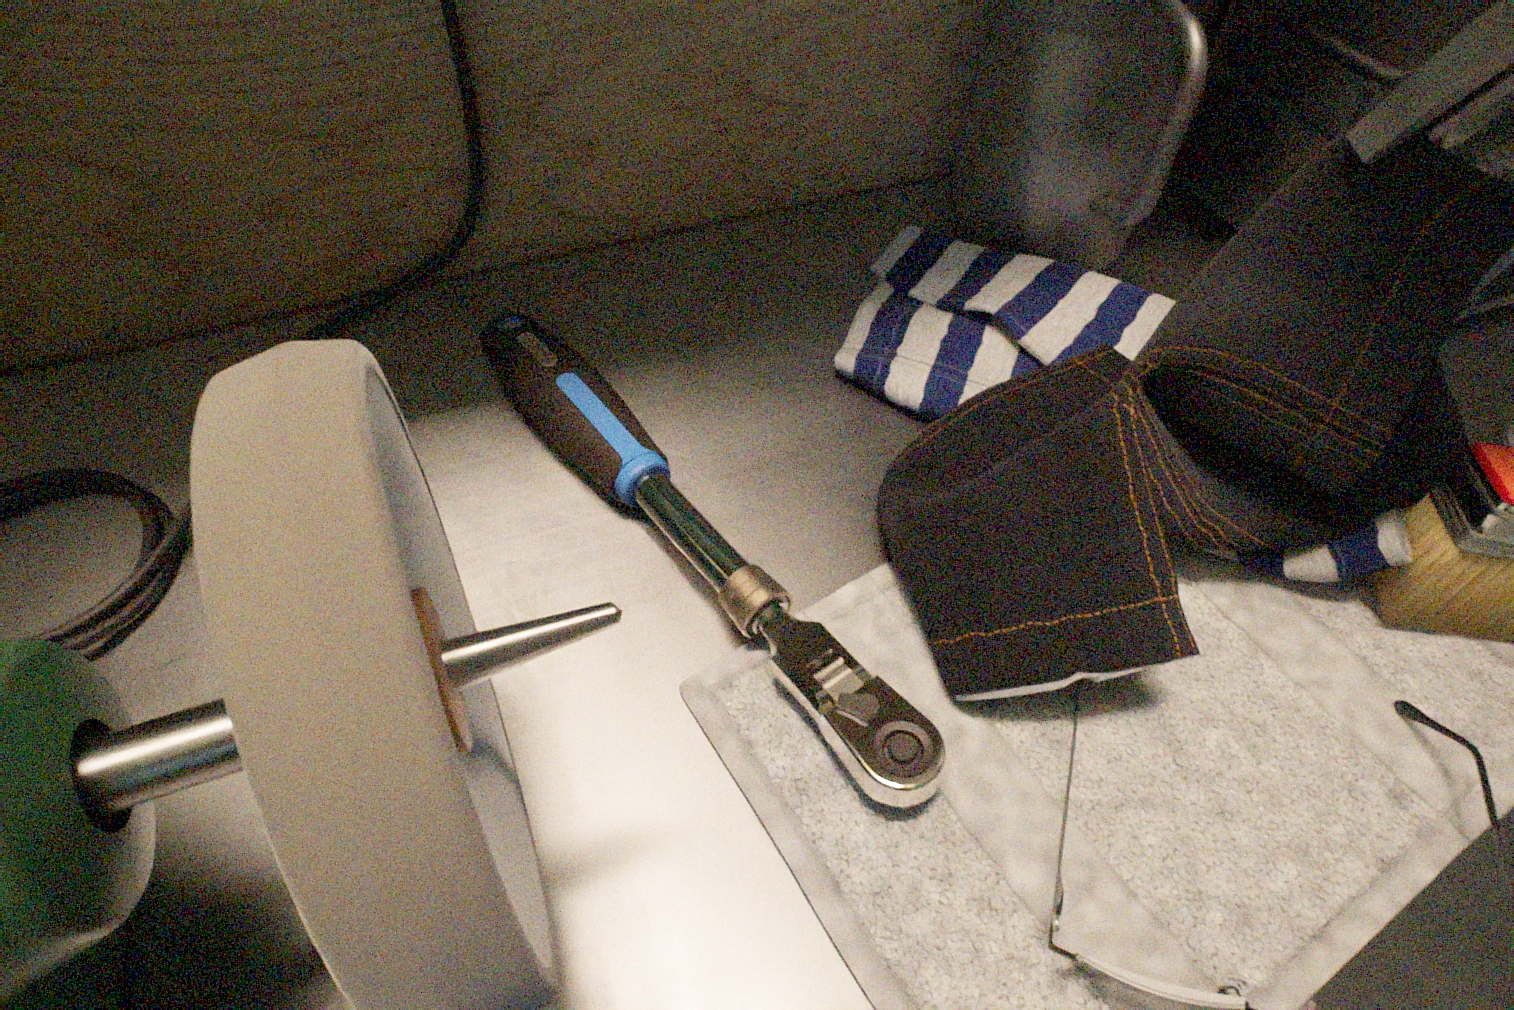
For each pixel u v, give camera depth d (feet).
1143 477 1.102
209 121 1.329
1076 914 0.996
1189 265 1.764
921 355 1.512
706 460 1.413
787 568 1.290
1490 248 0.896
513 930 0.498
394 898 0.450
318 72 1.339
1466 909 1.026
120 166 1.328
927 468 1.345
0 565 1.253
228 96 1.316
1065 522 1.113
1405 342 0.997
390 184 1.503
